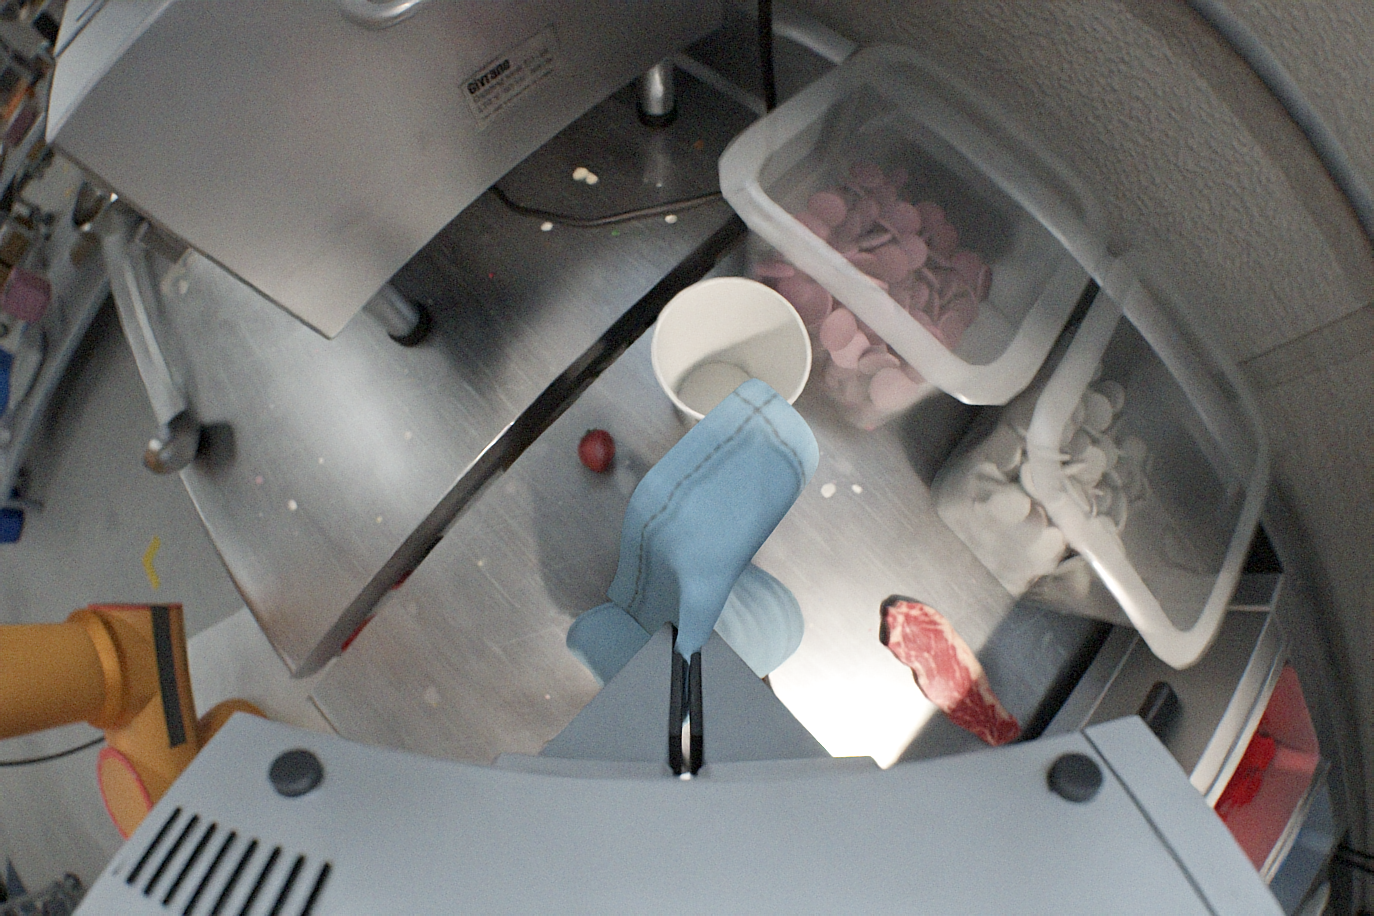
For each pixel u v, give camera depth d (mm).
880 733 307
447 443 344
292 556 336
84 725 1172
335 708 319
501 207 370
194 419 328
